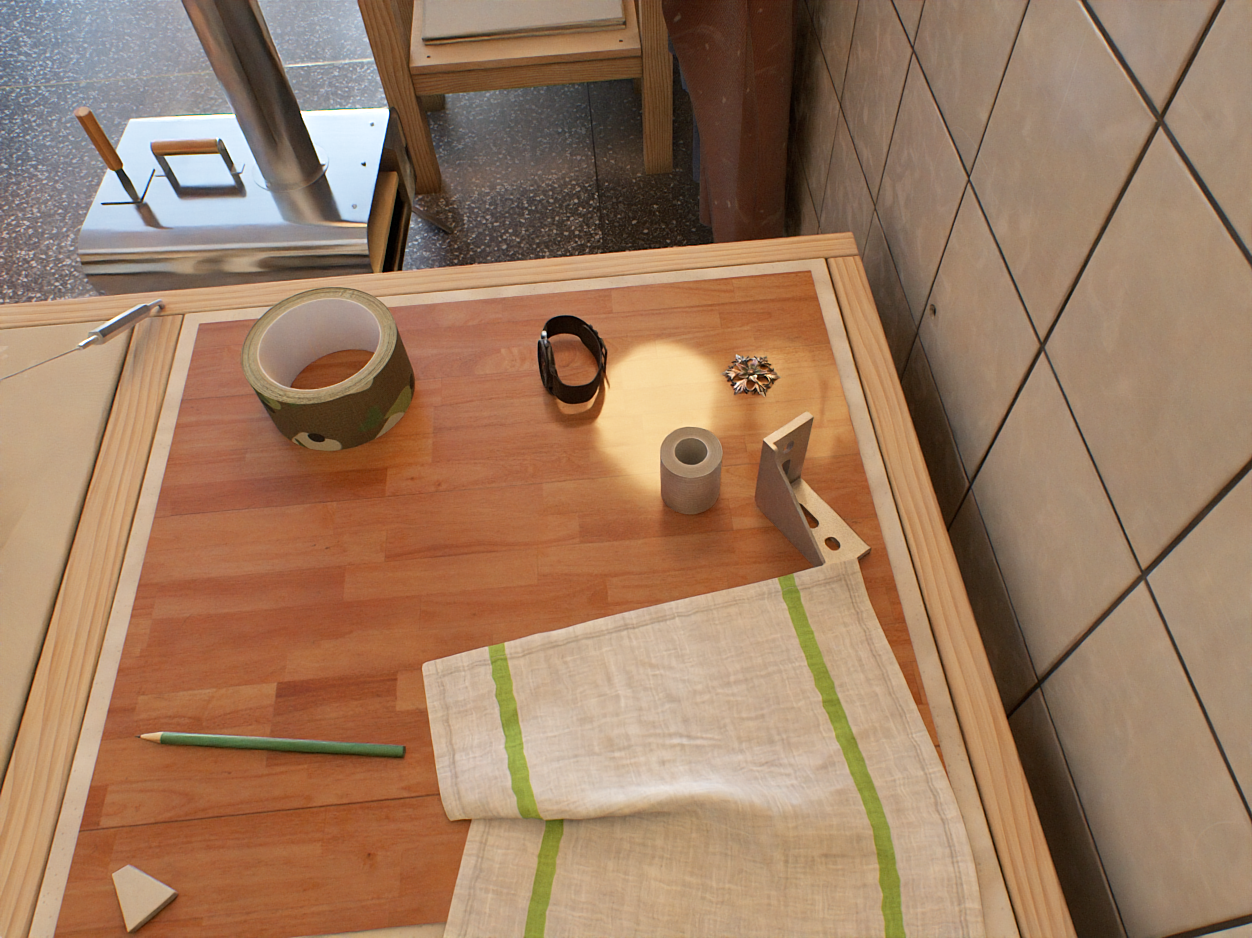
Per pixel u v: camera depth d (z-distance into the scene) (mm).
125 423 709
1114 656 487
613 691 572
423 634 600
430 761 554
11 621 617
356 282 784
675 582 614
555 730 558
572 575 619
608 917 503
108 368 738
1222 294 377
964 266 637
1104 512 484
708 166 1144
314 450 684
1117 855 504
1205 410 395
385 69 1771
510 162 2072
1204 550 404
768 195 1105
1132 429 451
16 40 2408
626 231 1936
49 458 691
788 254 784
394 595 616
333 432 665
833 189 962
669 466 607
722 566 619
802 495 640
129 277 1529
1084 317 486
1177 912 452
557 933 500
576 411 696
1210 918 426
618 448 675
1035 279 536
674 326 739
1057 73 491
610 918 502
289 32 2388
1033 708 592
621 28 1815
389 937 504
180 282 1540
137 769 558
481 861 521
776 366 713
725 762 546
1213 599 401
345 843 530
